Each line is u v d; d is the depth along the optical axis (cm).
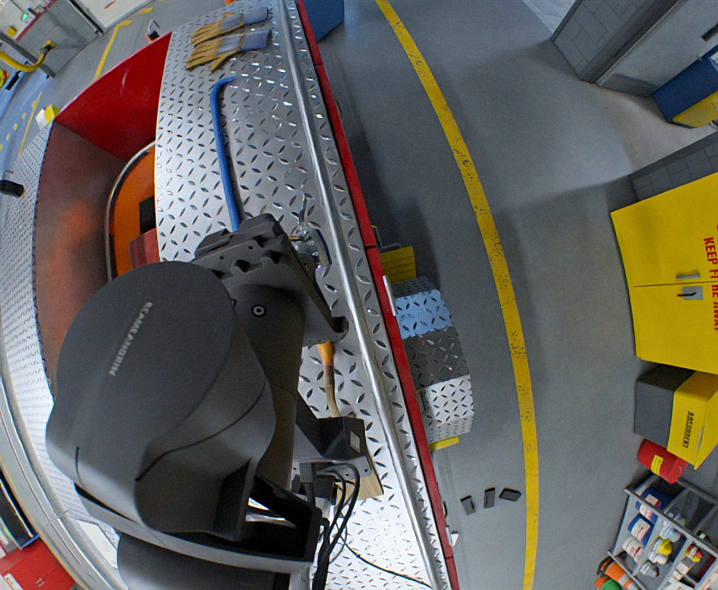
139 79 70.8
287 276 15.4
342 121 159.5
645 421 142.2
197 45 56.9
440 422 94.8
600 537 153.1
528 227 158.3
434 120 159.5
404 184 158.7
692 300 96.3
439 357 93.3
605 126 160.1
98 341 5.4
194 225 55.8
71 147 73.5
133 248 103.1
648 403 140.4
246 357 7.0
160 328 5.9
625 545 135.4
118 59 162.4
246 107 56.3
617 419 155.7
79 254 83.1
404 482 46.8
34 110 162.7
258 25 57.0
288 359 14.4
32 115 162.5
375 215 158.3
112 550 53.0
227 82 56.5
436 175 158.8
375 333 55.4
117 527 5.0
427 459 56.0
